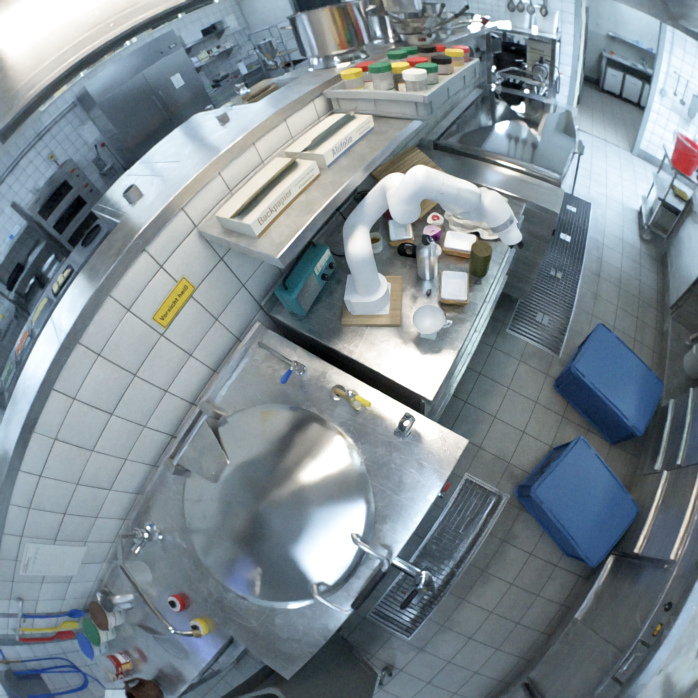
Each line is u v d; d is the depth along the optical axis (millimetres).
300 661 634
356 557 744
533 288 2056
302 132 919
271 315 1193
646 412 1139
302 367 1027
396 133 794
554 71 1341
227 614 741
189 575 821
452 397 1784
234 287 1029
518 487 1459
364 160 754
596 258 1907
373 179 1319
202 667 676
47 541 603
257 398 1053
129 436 867
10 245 2126
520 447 1561
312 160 771
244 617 730
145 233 663
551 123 1317
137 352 797
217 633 747
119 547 677
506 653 1028
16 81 184
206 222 801
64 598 665
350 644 1269
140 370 829
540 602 1130
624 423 1185
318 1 2663
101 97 2129
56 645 833
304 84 874
